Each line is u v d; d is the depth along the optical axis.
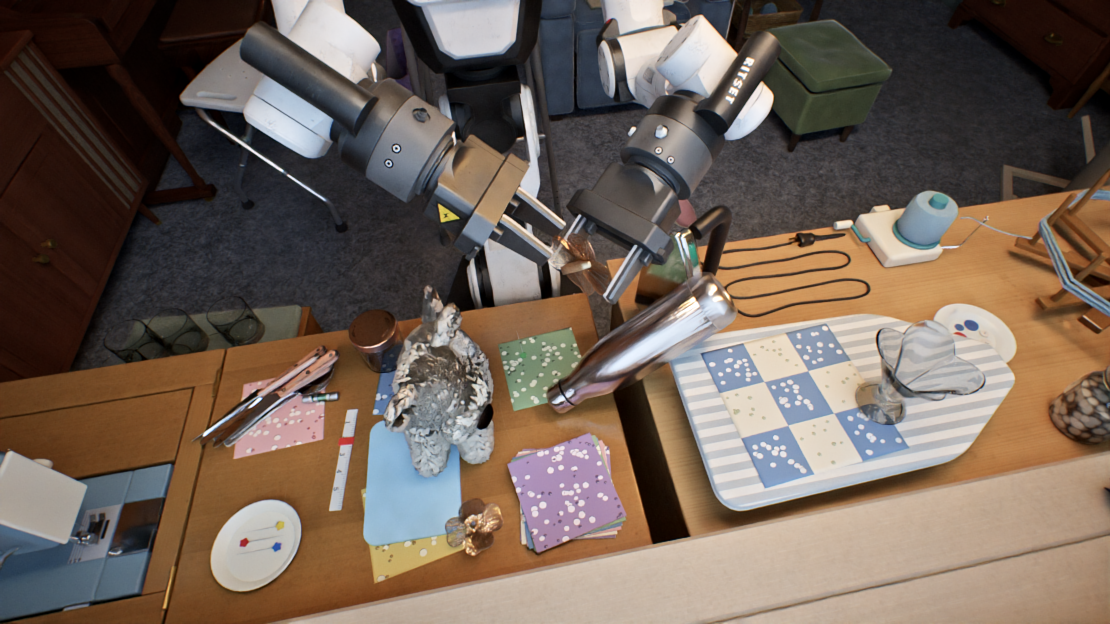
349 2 3.311
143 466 0.779
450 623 0.577
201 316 1.282
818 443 0.678
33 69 1.628
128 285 1.976
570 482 0.739
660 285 0.795
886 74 2.130
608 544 0.703
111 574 0.689
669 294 0.710
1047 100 2.596
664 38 0.754
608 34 0.776
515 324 0.914
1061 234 0.995
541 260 0.519
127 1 1.815
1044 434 0.764
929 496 0.650
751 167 2.328
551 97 2.366
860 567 0.605
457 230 0.497
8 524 0.570
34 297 1.492
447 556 0.696
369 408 0.824
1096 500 0.645
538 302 0.941
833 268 0.947
